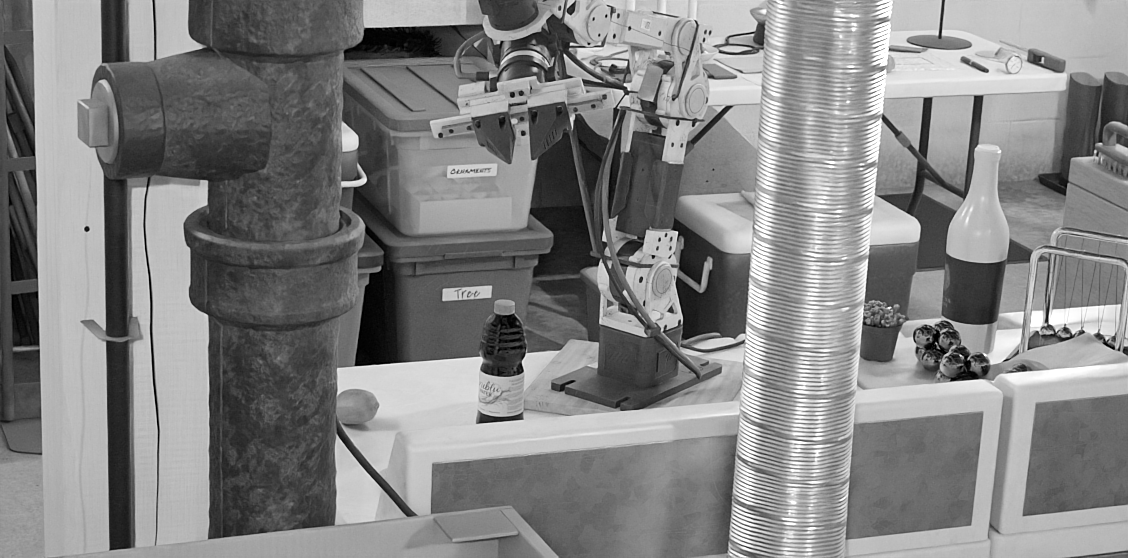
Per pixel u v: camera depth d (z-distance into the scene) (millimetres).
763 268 2269
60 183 2092
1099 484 2625
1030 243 7034
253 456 2052
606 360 2967
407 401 2925
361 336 5822
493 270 5484
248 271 1982
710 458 2436
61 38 2049
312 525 2088
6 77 5490
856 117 2198
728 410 2448
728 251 5721
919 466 2531
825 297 2253
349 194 5295
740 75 5628
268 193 1977
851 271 2257
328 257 1993
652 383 2948
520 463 2359
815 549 2334
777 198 2238
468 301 5493
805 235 2236
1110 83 7568
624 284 2872
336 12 1936
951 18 7455
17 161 5085
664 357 2954
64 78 2061
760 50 5918
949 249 3140
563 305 6258
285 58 1938
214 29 1930
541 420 2395
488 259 5462
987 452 2560
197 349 2184
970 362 2988
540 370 3056
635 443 2401
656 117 2883
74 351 2143
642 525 2432
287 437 2049
